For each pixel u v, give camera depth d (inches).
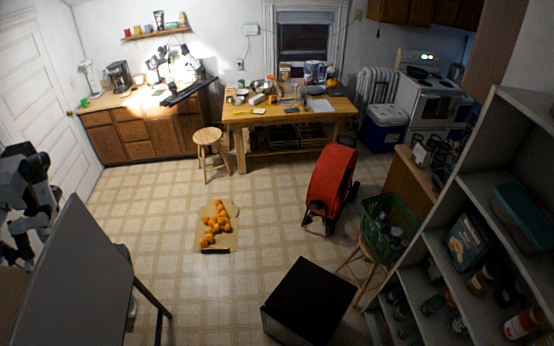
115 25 95.02
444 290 42.26
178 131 111.01
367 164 120.03
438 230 39.35
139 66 110.35
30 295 20.89
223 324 67.16
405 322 50.86
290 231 92.25
